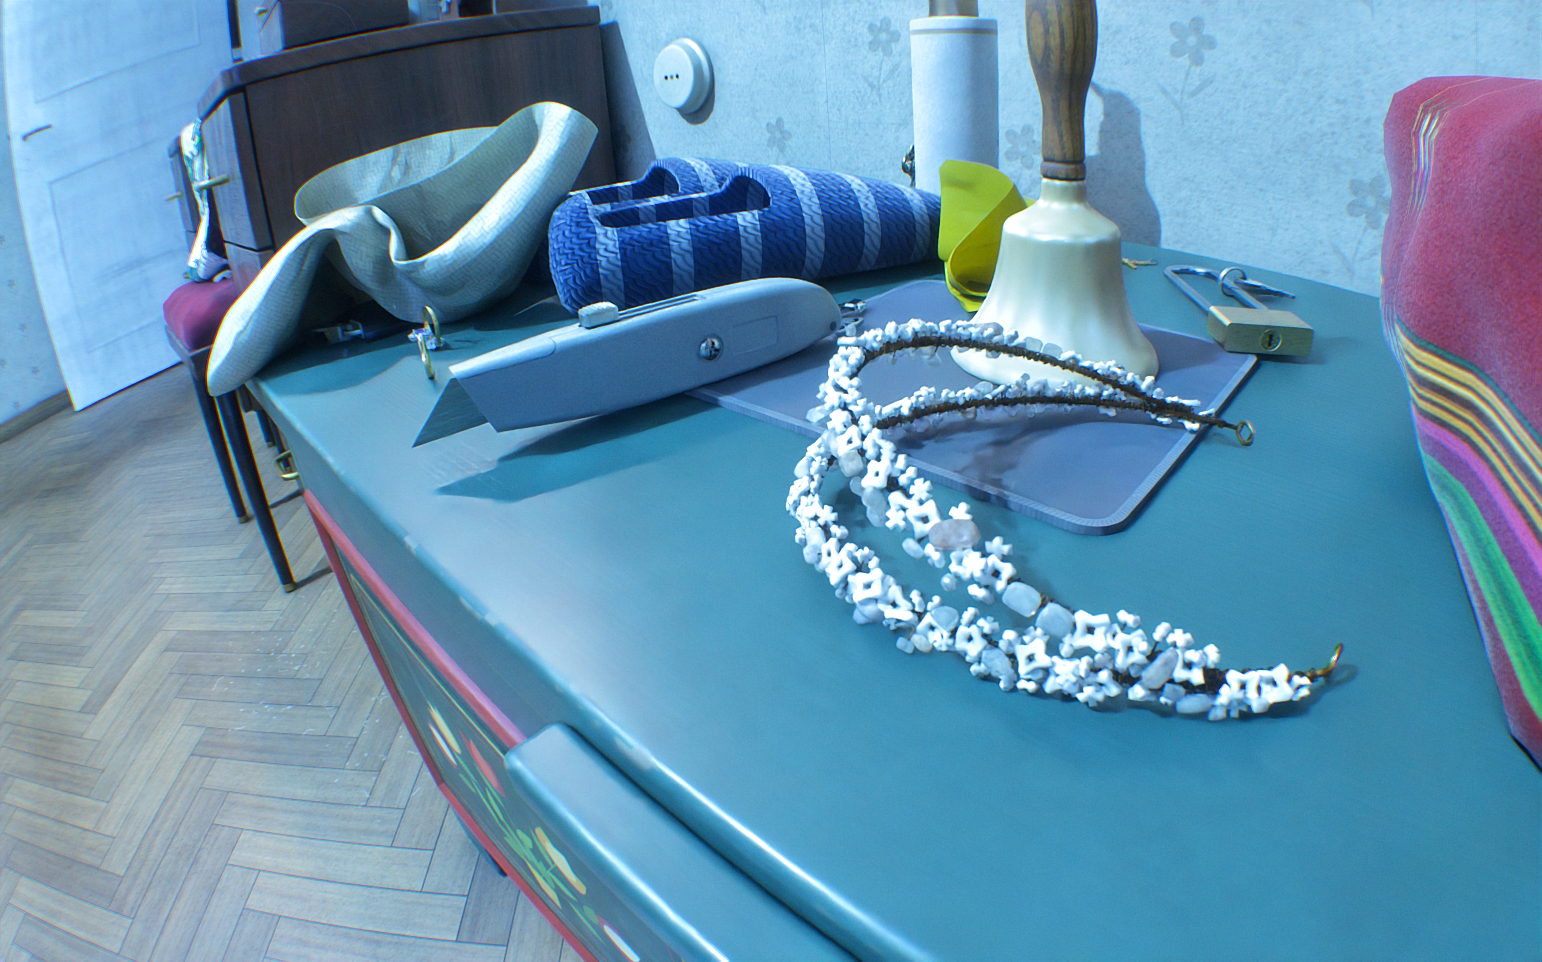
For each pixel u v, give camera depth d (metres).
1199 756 0.131
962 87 0.433
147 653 0.916
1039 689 0.151
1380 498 0.200
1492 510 0.143
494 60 0.721
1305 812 0.115
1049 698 0.148
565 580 0.193
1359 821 0.111
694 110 0.772
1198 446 0.234
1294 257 0.452
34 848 0.573
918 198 0.418
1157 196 0.504
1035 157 0.556
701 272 0.376
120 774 0.706
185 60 1.938
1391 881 0.098
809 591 0.184
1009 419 0.251
